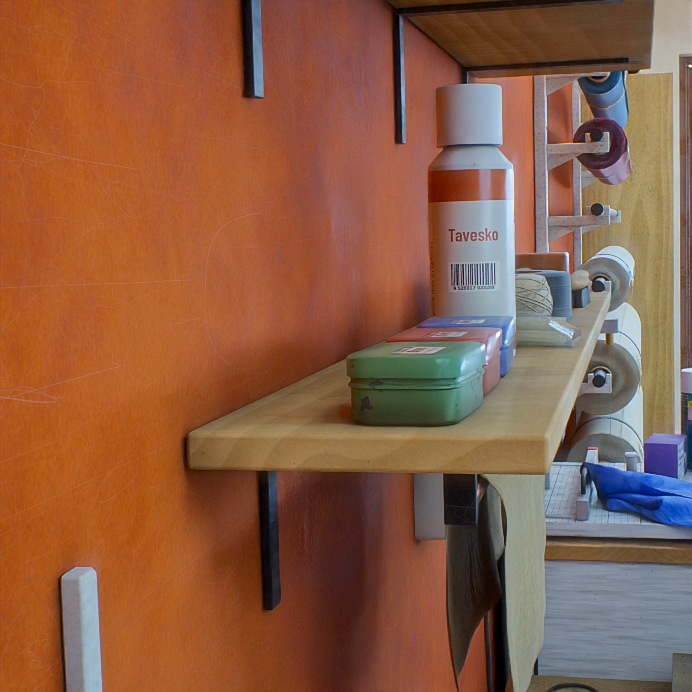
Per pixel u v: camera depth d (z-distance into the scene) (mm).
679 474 2261
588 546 1954
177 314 656
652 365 4637
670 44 5498
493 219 958
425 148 1415
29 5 499
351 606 1041
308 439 644
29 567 496
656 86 4537
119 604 581
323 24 963
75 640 520
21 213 491
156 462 626
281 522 842
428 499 1327
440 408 650
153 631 621
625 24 1374
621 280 2994
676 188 5551
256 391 789
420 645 1362
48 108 514
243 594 761
